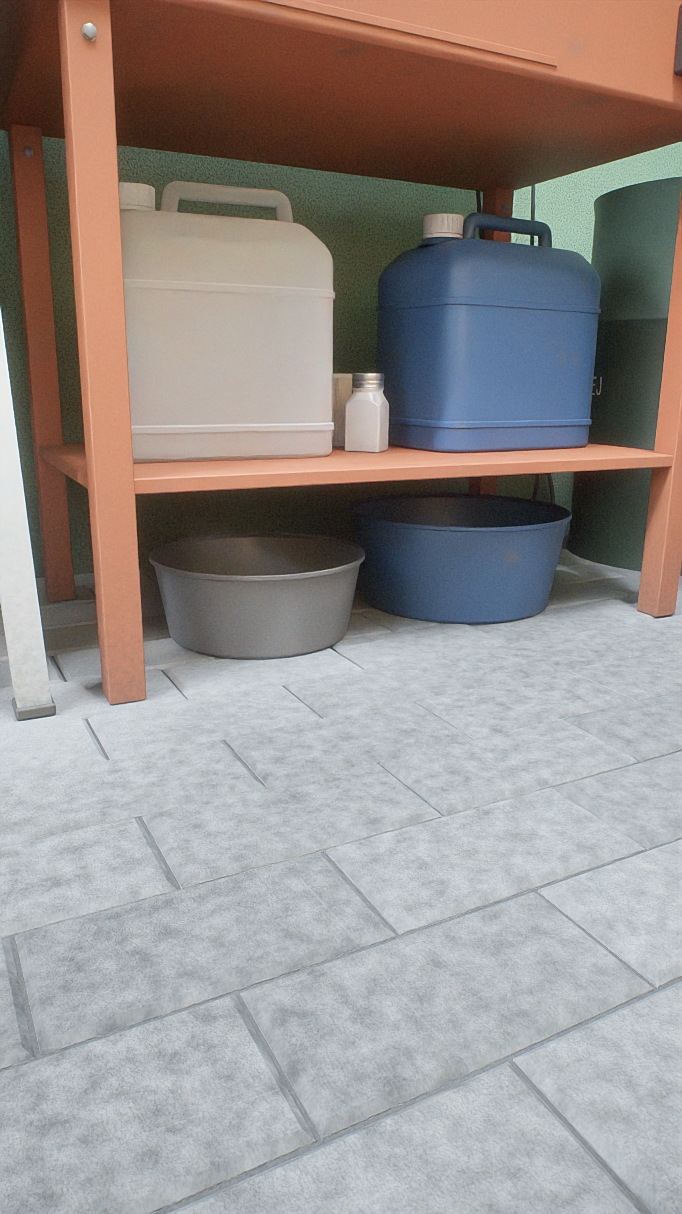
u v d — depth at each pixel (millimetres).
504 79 823
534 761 684
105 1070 374
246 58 775
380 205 1378
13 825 579
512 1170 329
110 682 782
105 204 679
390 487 1521
